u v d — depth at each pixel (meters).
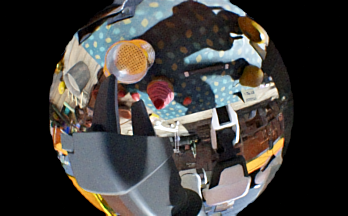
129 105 0.266
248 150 2.260
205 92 0.215
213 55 0.118
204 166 3.151
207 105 0.272
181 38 0.096
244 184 0.104
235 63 0.120
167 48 0.115
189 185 0.134
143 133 0.081
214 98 0.237
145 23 0.065
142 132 0.088
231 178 0.181
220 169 0.249
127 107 0.261
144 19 0.057
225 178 0.199
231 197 0.092
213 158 3.252
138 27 0.069
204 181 0.182
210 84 0.188
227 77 0.160
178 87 0.202
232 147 0.291
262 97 1.225
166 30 0.083
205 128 2.626
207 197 0.176
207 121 2.461
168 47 0.113
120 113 0.278
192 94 0.224
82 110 0.282
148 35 0.088
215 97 0.233
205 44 0.101
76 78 0.067
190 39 0.097
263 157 1.026
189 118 2.215
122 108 0.237
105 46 0.080
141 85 0.191
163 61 0.139
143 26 0.070
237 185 0.128
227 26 0.050
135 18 0.050
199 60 0.134
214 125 0.368
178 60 0.137
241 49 0.082
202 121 2.435
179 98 0.240
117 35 0.070
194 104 0.267
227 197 0.107
